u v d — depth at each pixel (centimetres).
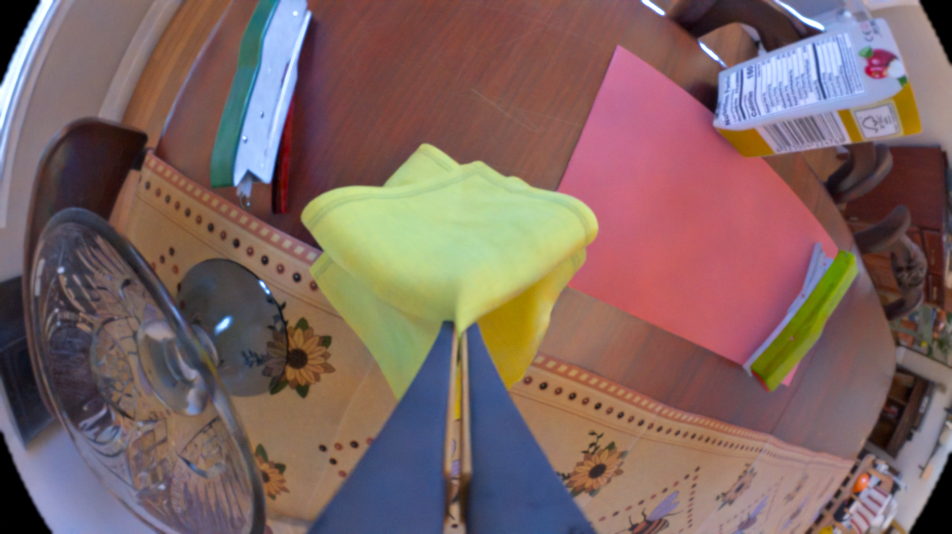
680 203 26.5
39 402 34.5
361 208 13.9
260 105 16.9
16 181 29.7
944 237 40.6
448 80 23.5
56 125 44.8
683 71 25.2
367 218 13.7
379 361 22.4
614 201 25.8
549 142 24.9
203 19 79.5
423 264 12.2
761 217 27.8
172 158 21.5
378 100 23.2
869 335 35.6
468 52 23.3
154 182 21.2
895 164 72.0
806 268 29.7
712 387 30.1
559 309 26.8
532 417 27.8
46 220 13.2
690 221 26.8
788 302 29.9
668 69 25.0
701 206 26.8
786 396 32.7
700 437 30.8
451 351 9.1
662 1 96.4
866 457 50.2
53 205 13.7
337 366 25.5
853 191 28.4
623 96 24.8
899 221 26.2
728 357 29.6
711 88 25.6
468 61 23.4
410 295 11.9
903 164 66.4
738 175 26.9
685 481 32.0
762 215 27.8
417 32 22.7
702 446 31.2
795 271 29.5
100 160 17.6
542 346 27.1
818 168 114.5
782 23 19.7
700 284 27.8
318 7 21.4
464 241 13.3
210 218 22.6
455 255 12.2
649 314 27.6
